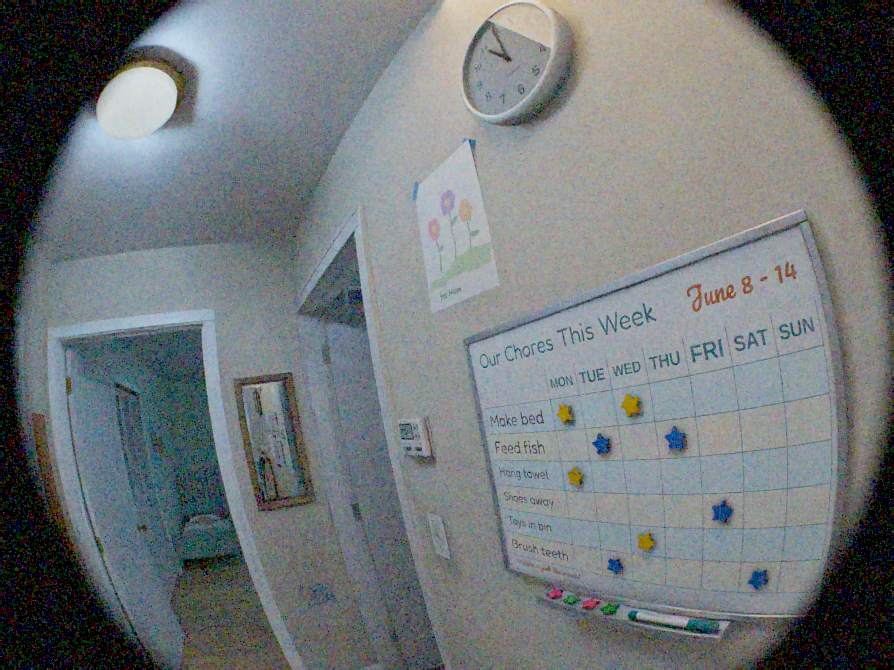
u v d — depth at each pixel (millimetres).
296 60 800
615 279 465
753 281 308
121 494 1691
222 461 1544
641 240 426
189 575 3016
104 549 1150
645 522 431
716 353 352
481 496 741
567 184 506
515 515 645
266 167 1264
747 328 320
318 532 1718
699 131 331
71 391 1242
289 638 1457
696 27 281
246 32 630
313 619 1569
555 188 525
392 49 857
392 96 909
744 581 301
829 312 236
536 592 623
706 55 287
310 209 1602
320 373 1843
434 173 773
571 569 539
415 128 823
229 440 1596
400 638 1682
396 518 1795
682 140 353
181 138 919
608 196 455
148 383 3876
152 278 1503
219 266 1710
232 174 1229
